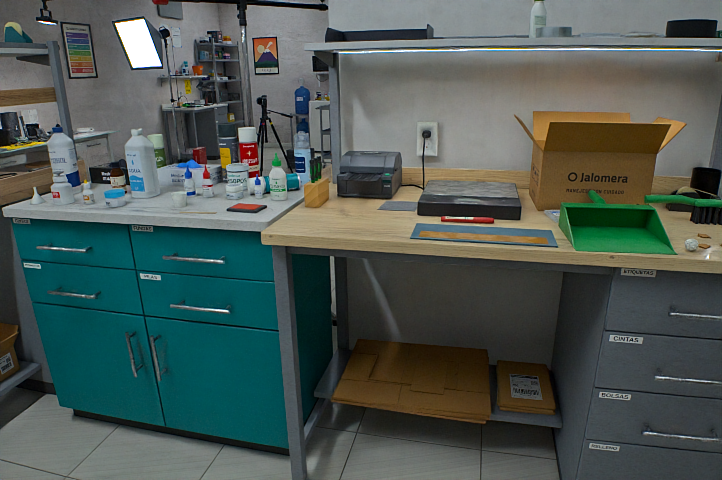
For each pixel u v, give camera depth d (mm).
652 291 1102
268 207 1498
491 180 1699
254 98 8847
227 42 8240
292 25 8277
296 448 1523
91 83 5805
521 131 1661
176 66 7444
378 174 1566
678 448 1216
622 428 1228
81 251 1517
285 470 1654
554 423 1565
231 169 1690
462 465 1662
